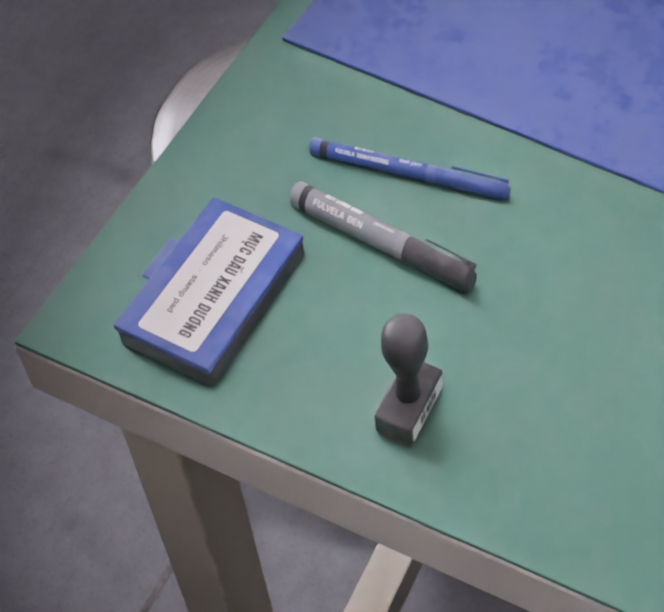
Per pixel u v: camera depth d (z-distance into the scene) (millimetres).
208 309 731
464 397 719
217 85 864
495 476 690
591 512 678
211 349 715
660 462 697
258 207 800
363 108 854
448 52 884
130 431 750
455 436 704
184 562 936
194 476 842
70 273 766
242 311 731
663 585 654
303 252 774
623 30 901
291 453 695
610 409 717
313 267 772
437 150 832
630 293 766
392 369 671
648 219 801
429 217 798
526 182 817
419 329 660
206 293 738
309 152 829
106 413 746
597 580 655
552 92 862
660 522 675
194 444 724
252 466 711
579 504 681
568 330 749
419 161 826
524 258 780
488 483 687
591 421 712
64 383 742
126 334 723
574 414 714
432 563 698
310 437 702
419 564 1465
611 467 695
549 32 898
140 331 721
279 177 815
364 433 704
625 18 909
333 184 813
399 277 769
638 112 853
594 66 878
